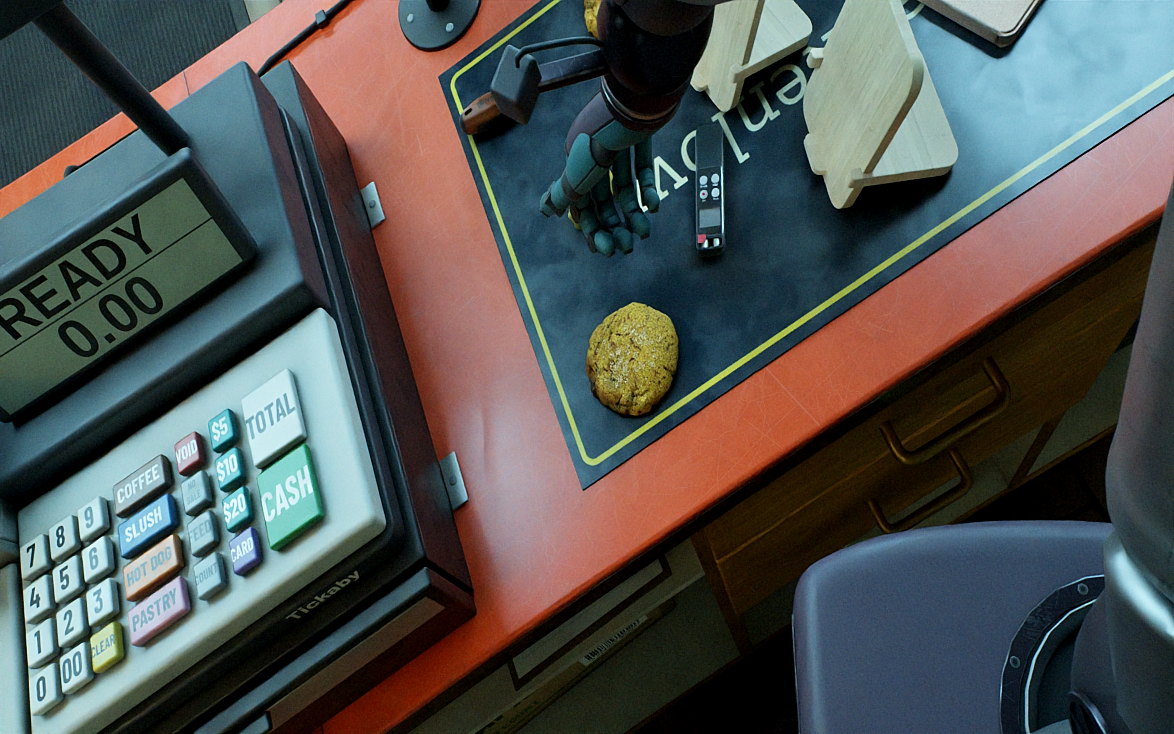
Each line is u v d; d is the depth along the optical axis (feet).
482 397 2.558
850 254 2.375
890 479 3.127
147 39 7.944
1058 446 4.574
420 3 3.073
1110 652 1.175
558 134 2.762
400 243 2.809
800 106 2.553
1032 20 2.438
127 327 2.153
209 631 1.995
